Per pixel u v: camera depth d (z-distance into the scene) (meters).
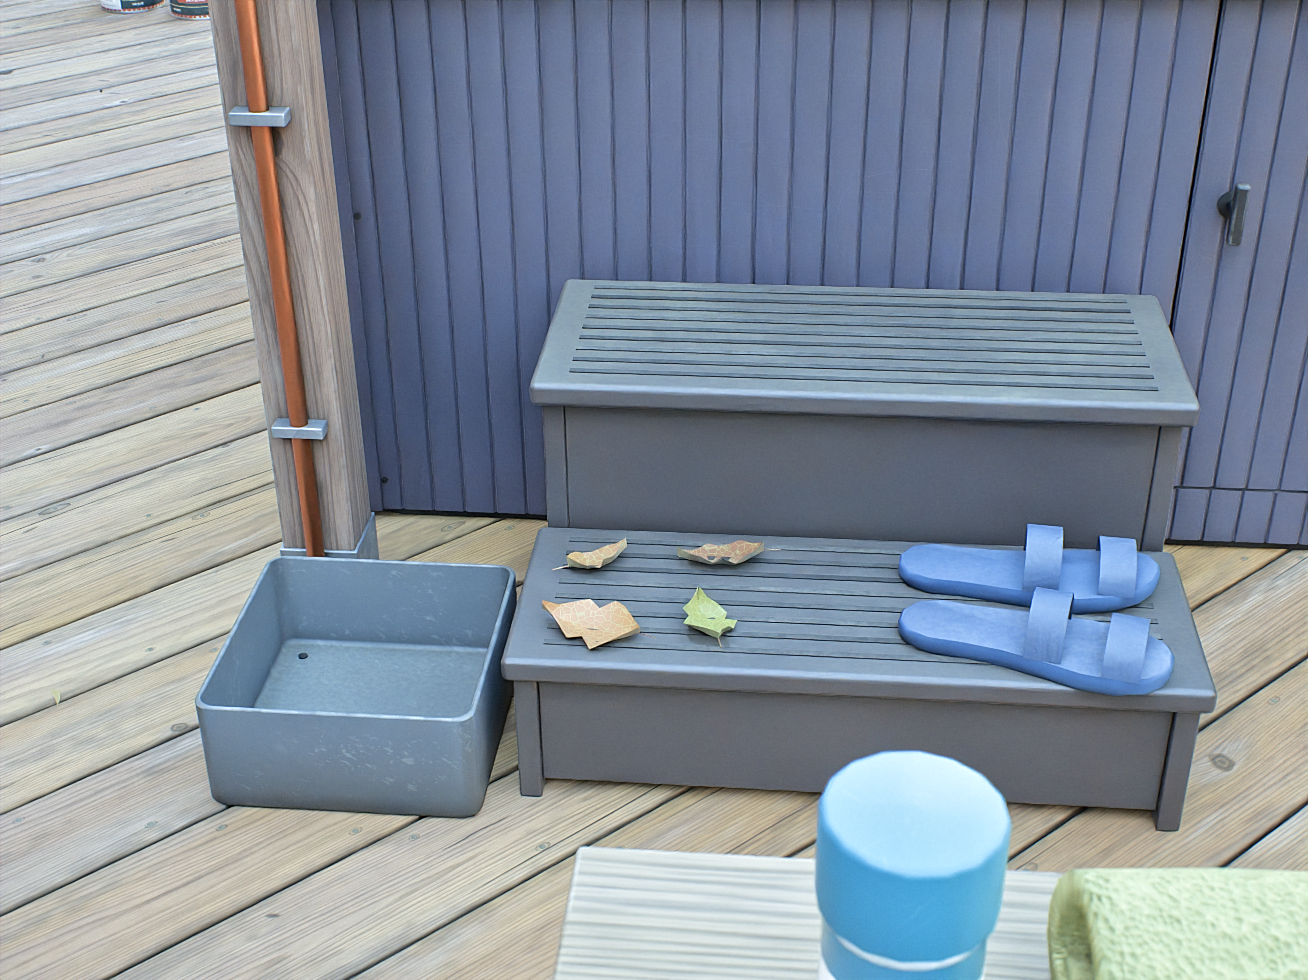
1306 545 2.209
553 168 2.037
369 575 1.986
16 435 2.525
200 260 3.092
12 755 1.886
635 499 1.916
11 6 4.635
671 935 0.457
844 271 2.069
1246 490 2.169
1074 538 1.888
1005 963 0.447
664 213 2.053
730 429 1.860
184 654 2.046
